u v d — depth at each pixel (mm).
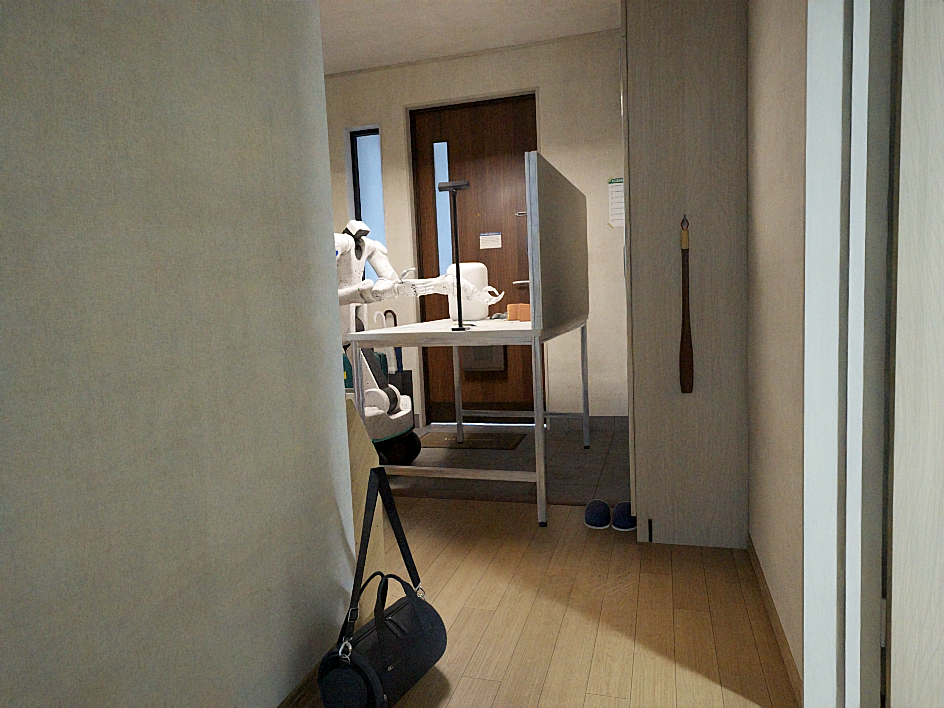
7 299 839
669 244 2219
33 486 870
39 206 884
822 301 1253
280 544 1419
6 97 844
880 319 1228
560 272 2827
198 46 1193
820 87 1216
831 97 1212
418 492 3055
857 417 1247
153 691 1066
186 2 1166
